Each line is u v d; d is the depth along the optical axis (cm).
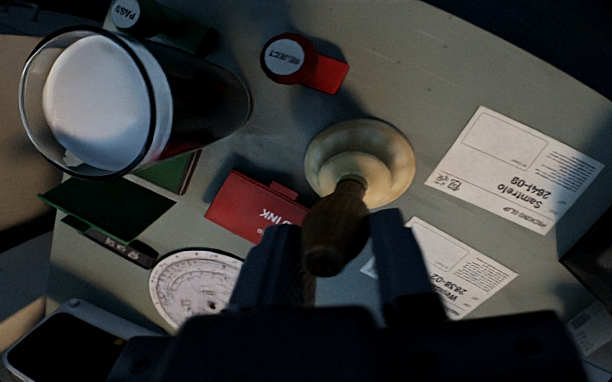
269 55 16.1
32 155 54.9
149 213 25.5
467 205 23.5
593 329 22.2
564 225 22.4
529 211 22.6
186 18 20.9
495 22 81.3
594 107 19.1
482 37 19.2
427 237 25.0
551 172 21.2
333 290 28.8
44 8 106.1
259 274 9.3
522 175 21.8
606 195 20.9
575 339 23.1
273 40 15.9
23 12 58.0
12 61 40.4
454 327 5.7
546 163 21.1
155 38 23.6
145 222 24.7
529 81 19.6
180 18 21.0
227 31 22.4
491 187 22.6
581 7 73.6
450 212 24.0
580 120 19.7
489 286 25.4
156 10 17.1
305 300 11.0
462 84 20.6
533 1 76.7
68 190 24.6
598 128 19.5
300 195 26.0
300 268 11.5
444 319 6.4
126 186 26.8
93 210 24.0
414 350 5.5
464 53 19.9
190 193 28.1
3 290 47.5
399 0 19.5
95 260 34.1
